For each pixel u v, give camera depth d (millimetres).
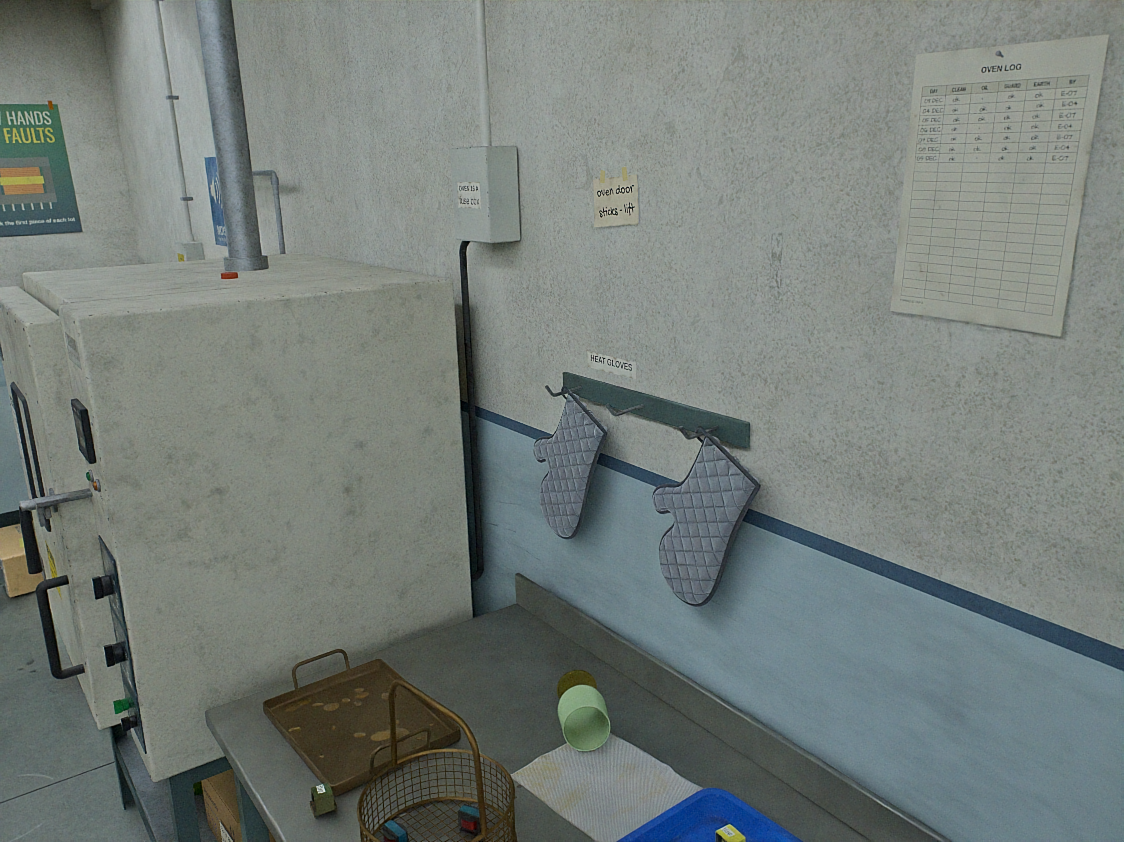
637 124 1485
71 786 2732
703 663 1591
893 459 1198
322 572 1888
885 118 1122
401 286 1862
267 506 1791
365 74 2253
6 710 3132
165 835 2209
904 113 1101
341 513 1886
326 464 1845
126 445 1620
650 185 1485
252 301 1696
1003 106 1001
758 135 1286
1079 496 1012
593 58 1546
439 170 2040
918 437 1162
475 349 2051
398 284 1860
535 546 1988
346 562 1915
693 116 1381
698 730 1551
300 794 1423
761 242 1316
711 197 1380
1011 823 1155
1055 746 1089
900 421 1179
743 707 1526
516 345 1906
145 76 3967
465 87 1890
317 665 1925
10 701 3184
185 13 3344
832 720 1369
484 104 1779
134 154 4401
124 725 1765
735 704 1541
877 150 1138
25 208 4417
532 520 1979
